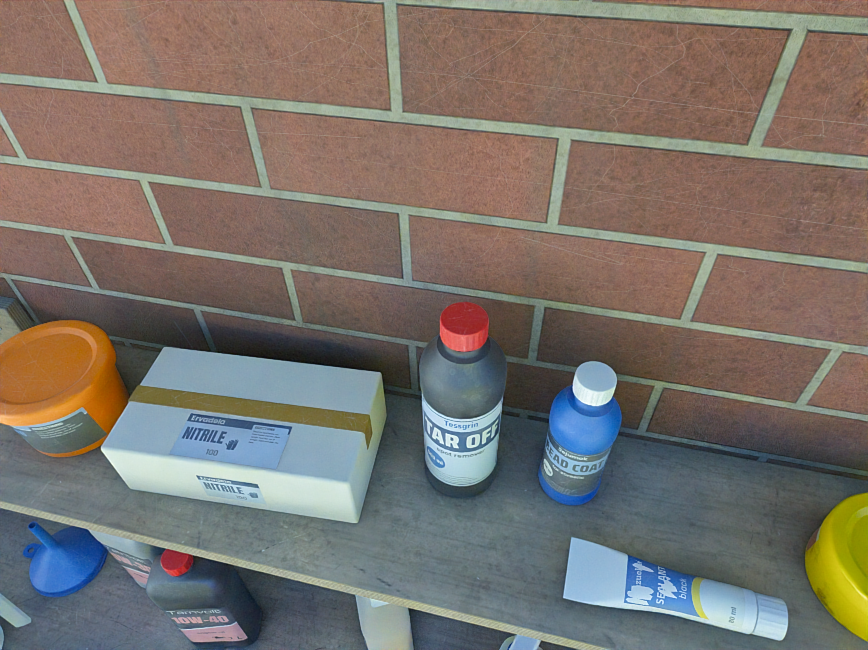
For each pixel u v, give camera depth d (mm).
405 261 507
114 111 469
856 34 319
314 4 375
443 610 496
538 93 381
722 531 533
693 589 468
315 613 957
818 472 571
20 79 468
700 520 540
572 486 528
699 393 535
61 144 505
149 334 673
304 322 595
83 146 501
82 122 484
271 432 529
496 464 563
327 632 937
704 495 557
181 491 556
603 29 346
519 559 520
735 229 415
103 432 598
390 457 591
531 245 465
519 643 673
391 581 509
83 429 577
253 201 500
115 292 633
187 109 451
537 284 491
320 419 538
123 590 988
